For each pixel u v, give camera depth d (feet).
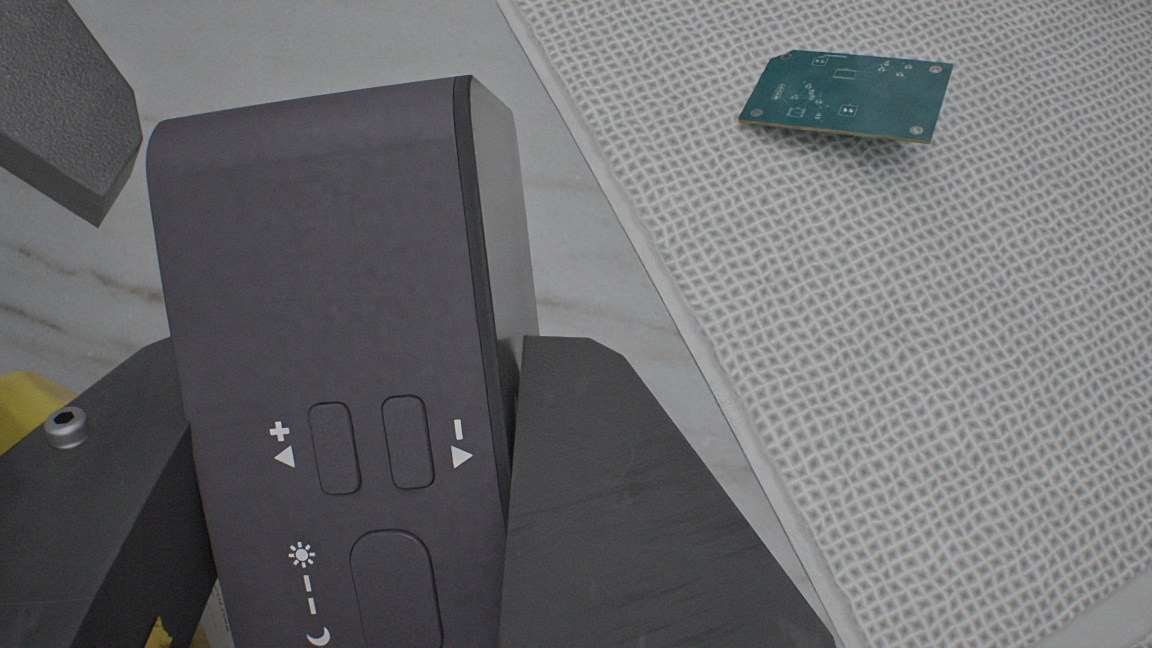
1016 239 1.205
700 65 1.330
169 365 0.413
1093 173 1.247
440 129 0.352
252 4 1.414
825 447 1.096
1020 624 1.000
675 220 1.226
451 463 0.373
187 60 1.372
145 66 1.371
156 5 1.423
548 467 0.354
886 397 1.120
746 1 1.379
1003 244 1.202
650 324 1.175
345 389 0.370
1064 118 1.287
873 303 1.171
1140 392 1.111
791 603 0.293
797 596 0.296
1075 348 1.139
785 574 0.305
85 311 1.200
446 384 0.368
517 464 0.355
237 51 1.375
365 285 0.363
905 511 1.061
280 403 0.372
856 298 1.175
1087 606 1.004
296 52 1.369
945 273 1.186
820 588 1.029
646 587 0.299
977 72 1.321
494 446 0.373
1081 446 1.085
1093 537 1.038
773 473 1.085
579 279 1.203
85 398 0.388
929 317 1.162
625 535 0.321
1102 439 1.087
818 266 1.194
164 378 0.403
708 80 1.318
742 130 1.282
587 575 0.304
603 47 1.346
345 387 0.370
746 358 1.145
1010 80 1.315
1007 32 1.354
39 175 0.381
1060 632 0.994
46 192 0.410
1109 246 1.198
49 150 0.350
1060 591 1.013
